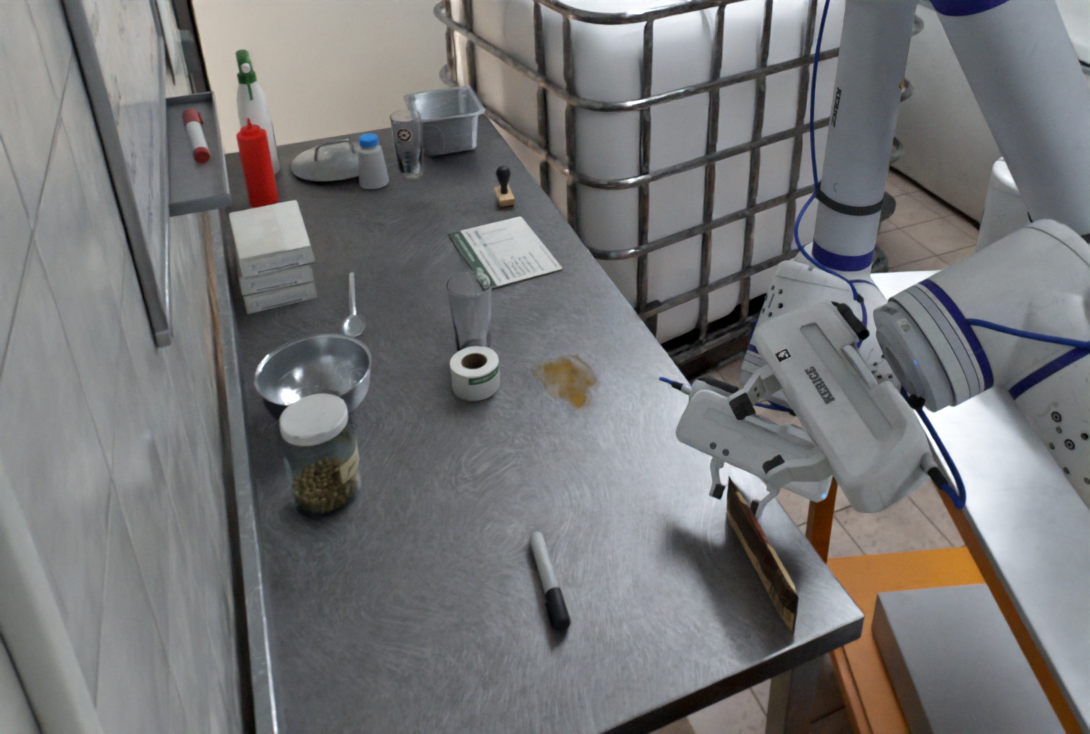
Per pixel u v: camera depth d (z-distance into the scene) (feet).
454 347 4.950
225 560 3.272
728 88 8.047
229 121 10.633
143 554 1.819
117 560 1.586
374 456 4.248
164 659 1.842
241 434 3.953
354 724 3.169
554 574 3.635
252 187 6.148
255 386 4.302
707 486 4.110
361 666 3.351
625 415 4.502
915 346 2.411
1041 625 3.440
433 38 11.352
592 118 7.582
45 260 1.478
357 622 3.505
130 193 2.336
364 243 5.861
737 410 2.619
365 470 4.173
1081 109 3.508
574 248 5.836
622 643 3.437
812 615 3.551
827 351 2.614
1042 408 2.366
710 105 8.007
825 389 2.497
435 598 3.597
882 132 3.980
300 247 5.176
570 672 3.336
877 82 3.866
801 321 2.732
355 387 4.313
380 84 11.279
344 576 3.682
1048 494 3.994
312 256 5.219
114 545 1.584
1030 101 3.448
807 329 2.710
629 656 3.392
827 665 6.565
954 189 12.057
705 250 8.597
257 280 5.146
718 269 8.891
